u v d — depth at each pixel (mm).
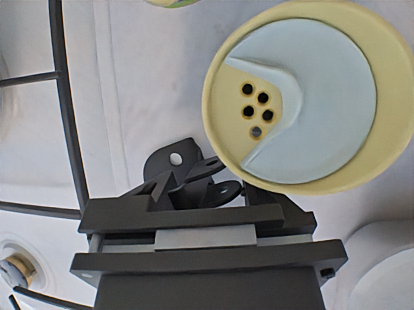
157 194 116
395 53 56
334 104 72
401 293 184
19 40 210
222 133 82
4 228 282
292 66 71
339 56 69
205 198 143
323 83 71
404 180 163
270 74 69
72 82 212
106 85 193
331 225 181
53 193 249
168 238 90
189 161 182
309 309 67
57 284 291
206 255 81
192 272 80
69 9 195
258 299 72
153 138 186
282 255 78
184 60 167
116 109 198
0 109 233
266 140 77
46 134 231
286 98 72
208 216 92
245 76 76
